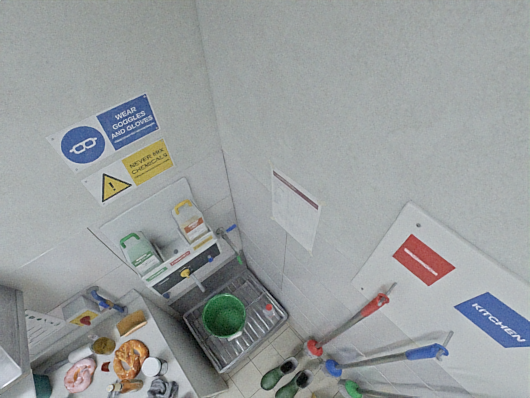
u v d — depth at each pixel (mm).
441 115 305
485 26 223
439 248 403
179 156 907
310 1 363
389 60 322
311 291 1093
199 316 1867
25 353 625
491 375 447
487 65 237
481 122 269
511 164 265
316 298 1091
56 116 555
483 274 353
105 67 568
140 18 552
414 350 535
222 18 562
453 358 514
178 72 709
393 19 287
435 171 354
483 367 453
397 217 454
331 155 533
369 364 804
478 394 508
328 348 1410
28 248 692
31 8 424
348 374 1383
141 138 756
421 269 462
